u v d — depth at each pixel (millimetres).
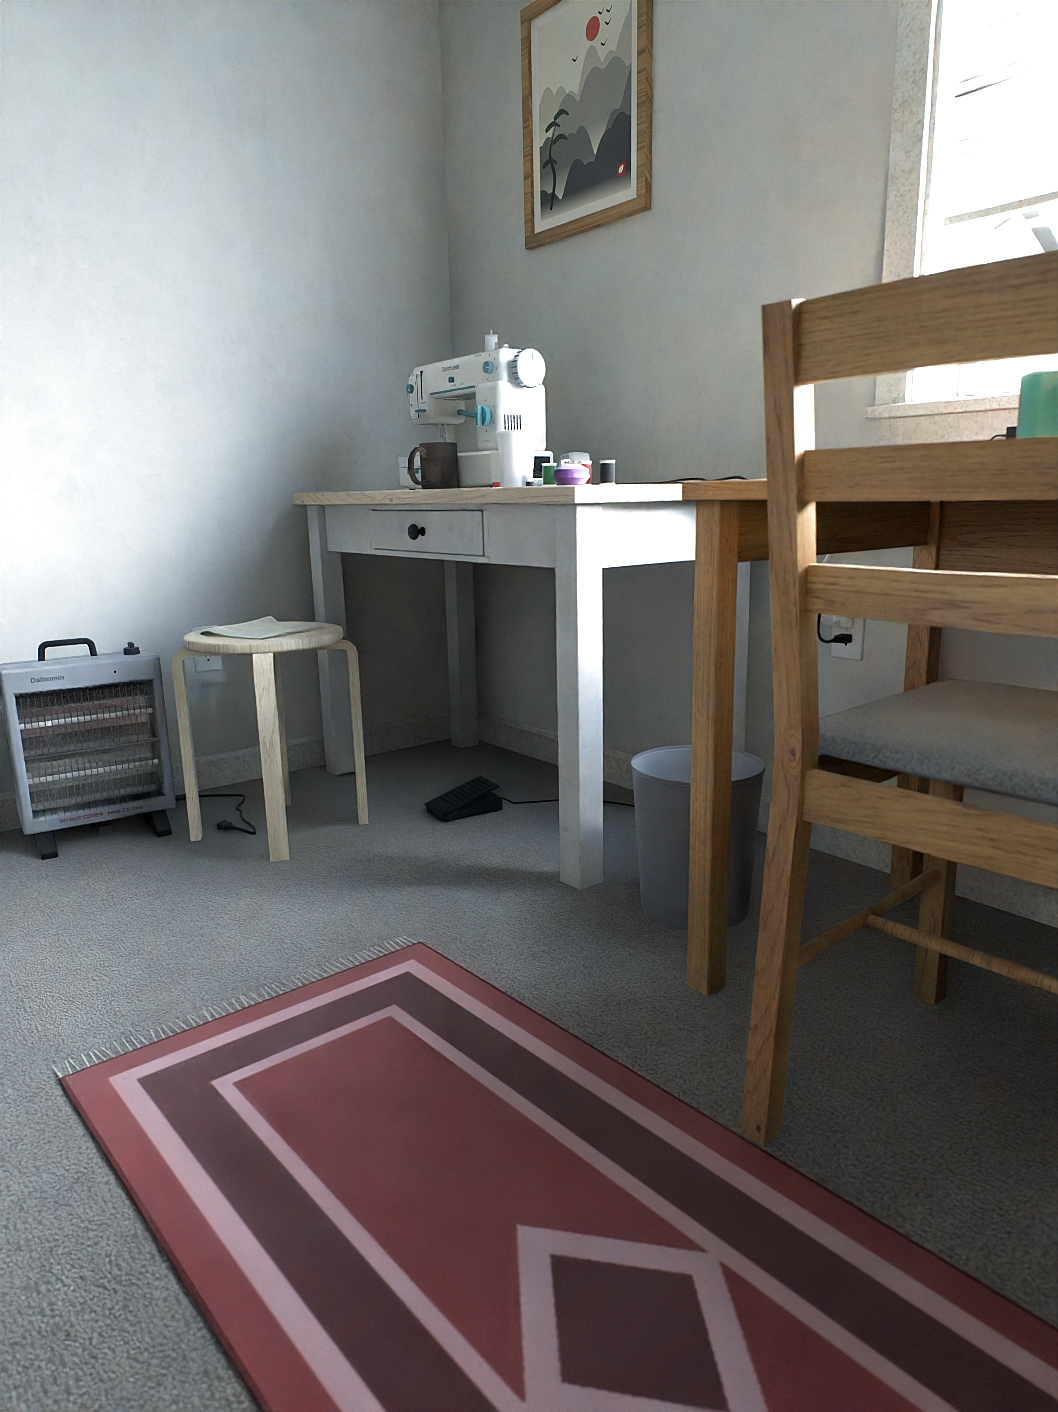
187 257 2200
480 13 2362
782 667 978
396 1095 1164
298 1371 799
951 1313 843
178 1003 1398
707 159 1901
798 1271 891
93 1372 809
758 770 1636
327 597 2419
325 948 1560
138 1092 1180
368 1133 1096
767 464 924
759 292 1855
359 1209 979
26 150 1969
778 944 1032
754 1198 984
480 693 2837
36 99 1965
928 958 1346
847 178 1675
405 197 2515
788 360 876
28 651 2128
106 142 2058
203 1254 925
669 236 2007
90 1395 788
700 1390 775
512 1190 1002
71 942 1598
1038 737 925
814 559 948
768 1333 826
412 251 2553
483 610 2757
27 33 1937
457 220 2565
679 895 1583
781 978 1035
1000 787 875
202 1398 783
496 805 2202
